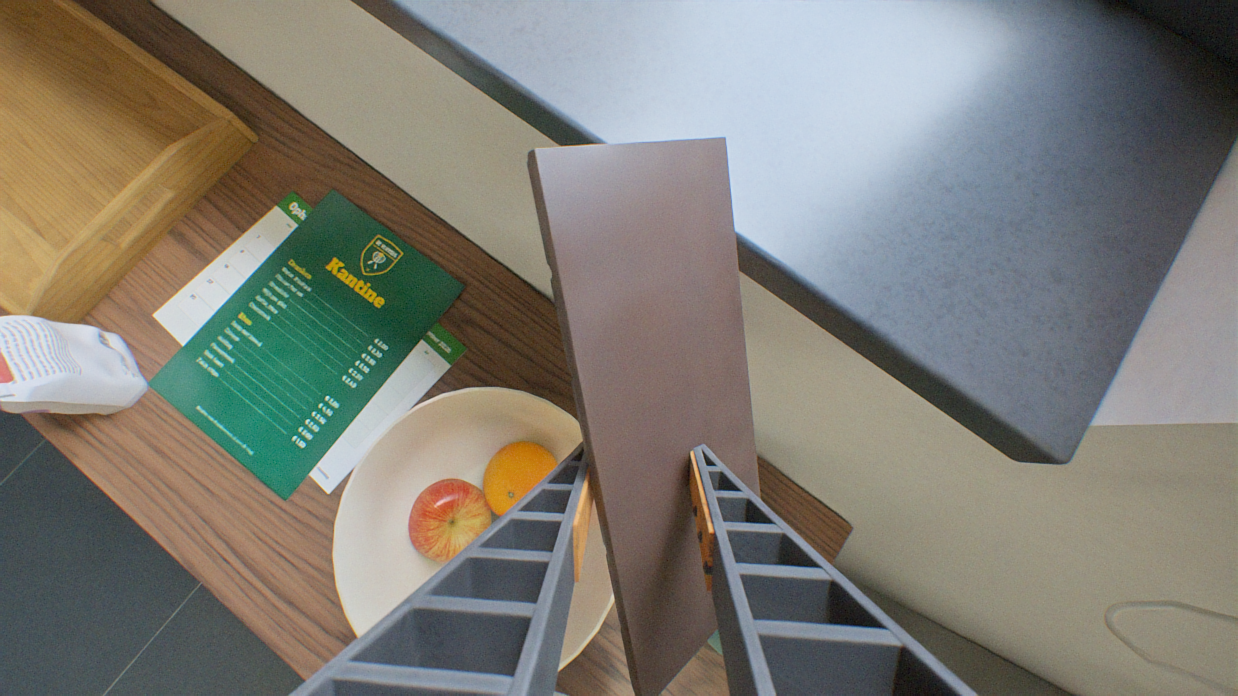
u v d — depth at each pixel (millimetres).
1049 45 179
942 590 481
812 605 85
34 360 416
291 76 458
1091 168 167
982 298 156
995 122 171
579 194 105
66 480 1239
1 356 405
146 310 527
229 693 1141
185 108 572
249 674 1151
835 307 156
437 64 236
